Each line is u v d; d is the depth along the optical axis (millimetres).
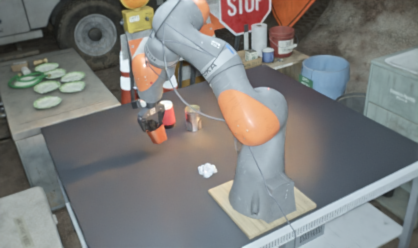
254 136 1301
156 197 1639
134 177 1760
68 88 2684
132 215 1557
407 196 2543
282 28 3150
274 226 1459
